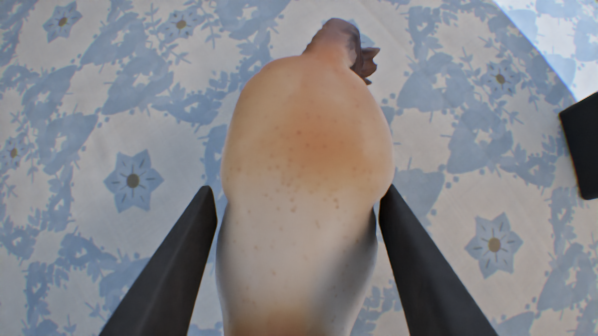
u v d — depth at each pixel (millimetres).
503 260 201
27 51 240
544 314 192
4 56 240
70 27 242
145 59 233
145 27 239
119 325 52
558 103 223
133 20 241
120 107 226
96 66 233
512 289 197
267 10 239
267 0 241
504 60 230
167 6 242
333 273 87
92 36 239
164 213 210
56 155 219
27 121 226
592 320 189
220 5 241
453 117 221
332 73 100
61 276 202
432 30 235
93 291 200
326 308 86
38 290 200
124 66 232
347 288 92
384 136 95
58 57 237
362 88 102
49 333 193
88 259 204
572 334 188
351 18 237
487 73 227
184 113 224
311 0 240
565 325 190
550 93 224
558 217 205
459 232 205
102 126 223
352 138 87
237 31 236
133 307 56
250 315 85
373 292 199
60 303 198
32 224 209
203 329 196
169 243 75
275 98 93
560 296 194
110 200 212
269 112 91
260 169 86
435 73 227
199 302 199
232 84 227
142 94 227
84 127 223
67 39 240
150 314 56
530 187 210
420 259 70
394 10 238
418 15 237
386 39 233
